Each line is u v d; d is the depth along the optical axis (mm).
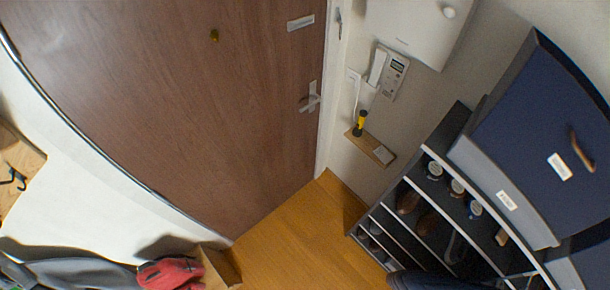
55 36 201
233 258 1584
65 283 420
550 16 216
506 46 387
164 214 812
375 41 780
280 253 1609
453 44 463
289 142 1185
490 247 525
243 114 795
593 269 153
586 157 170
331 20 718
